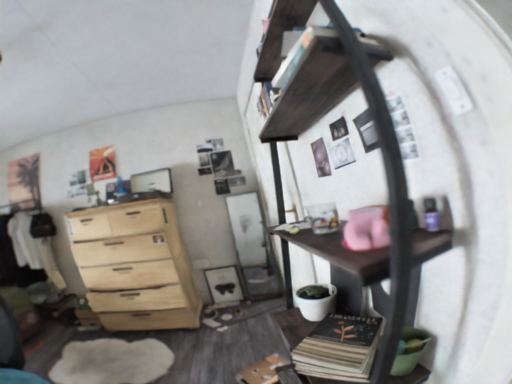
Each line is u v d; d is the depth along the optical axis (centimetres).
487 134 18.1
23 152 159.2
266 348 103.9
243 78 153.0
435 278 30.2
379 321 44.6
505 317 14.0
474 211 22.5
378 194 45.1
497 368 11.2
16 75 71.7
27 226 131.6
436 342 26.9
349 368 30.1
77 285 162.0
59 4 41.0
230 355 99.3
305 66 31.1
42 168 164.1
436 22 15.7
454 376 19.1
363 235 28.4
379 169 43.0
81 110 151.9
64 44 70.2
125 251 129.8
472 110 19.0
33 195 159.3
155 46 103.6
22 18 35.8
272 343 108.8
